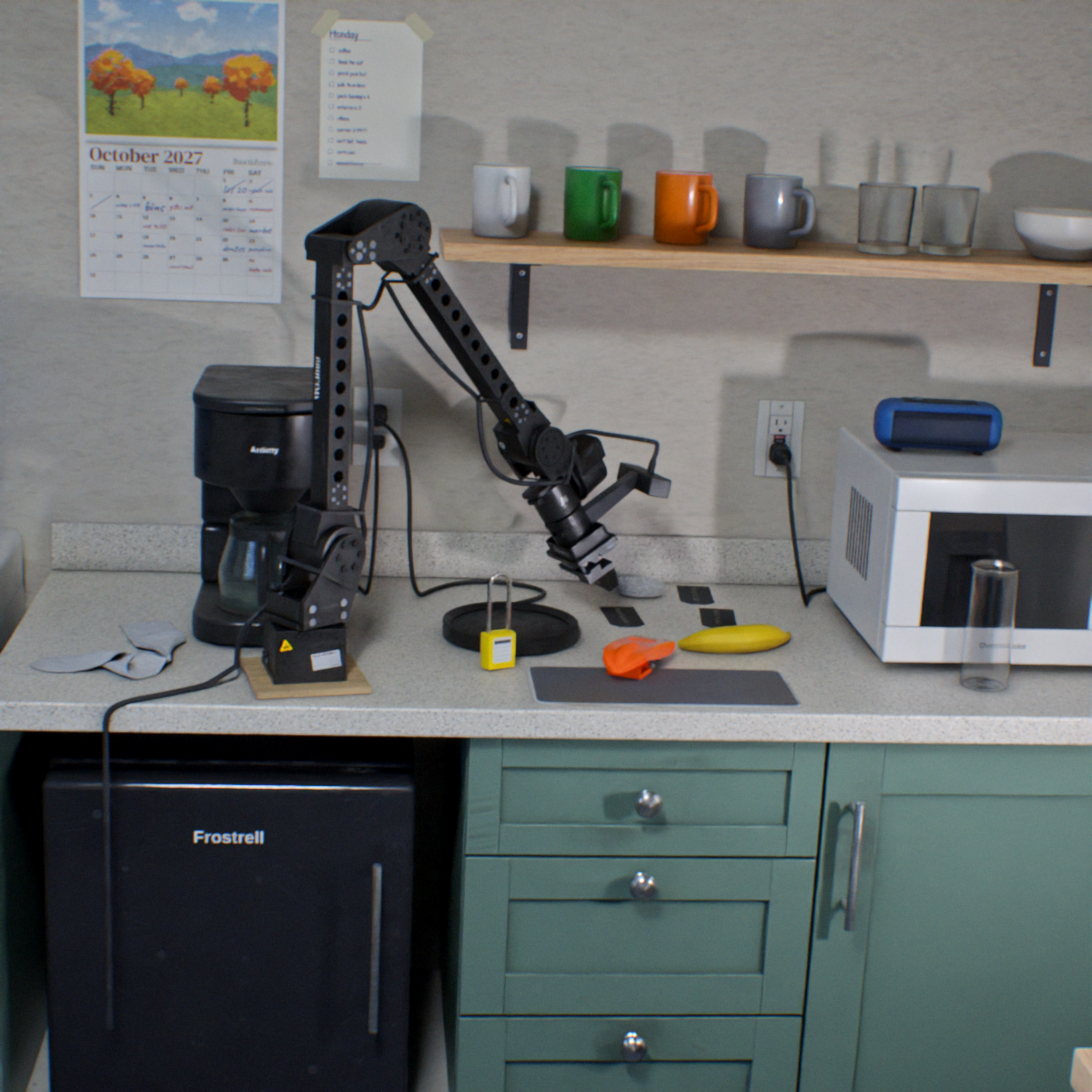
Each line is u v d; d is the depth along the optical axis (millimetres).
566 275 2821
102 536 2835
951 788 2437
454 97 2745
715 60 2764
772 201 2678
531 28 2731
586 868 2420
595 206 2658
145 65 2693
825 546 2935
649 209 2808
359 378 2831
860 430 2780
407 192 2772
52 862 2383
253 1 2685
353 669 2431
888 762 2421
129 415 2815
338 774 2422
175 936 2421
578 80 2754
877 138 2811
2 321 2766
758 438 2900
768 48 2766
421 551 2882
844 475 2771
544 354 2846
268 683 2363
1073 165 2845
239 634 2445
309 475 2478
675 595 2864
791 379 2888
